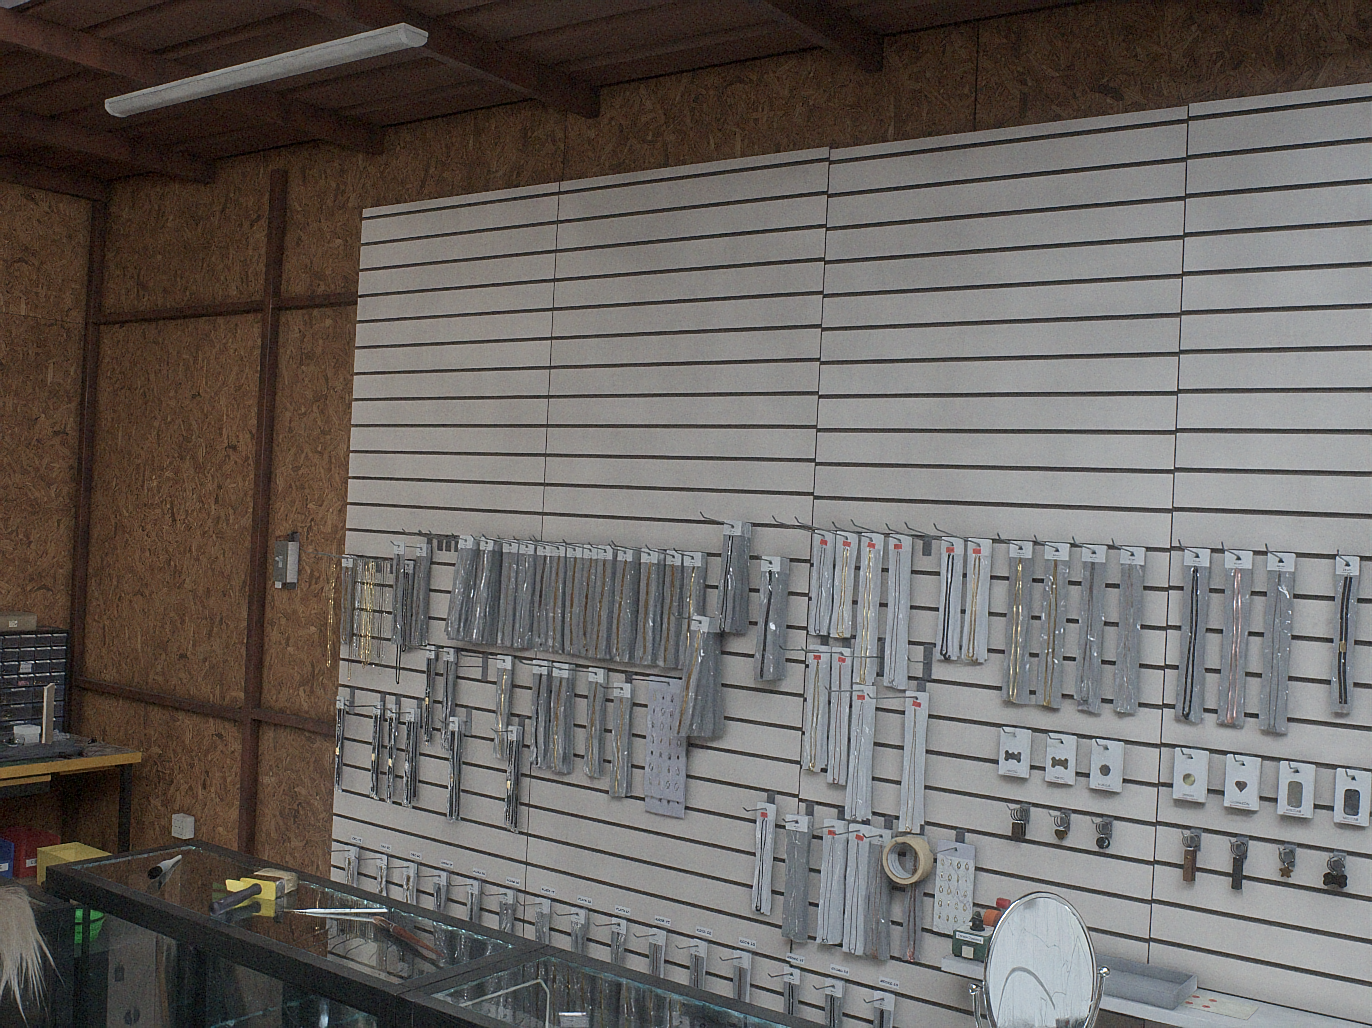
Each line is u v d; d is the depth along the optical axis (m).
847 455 3.236
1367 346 2.598
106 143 4.434
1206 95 2.816
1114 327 2.875
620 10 3.164
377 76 3.764
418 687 4.041
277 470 4.514
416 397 4.101
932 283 3.122
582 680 3.681
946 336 3.098
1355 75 2.648
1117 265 2.875
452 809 3.862
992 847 2.995
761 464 3.374
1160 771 2.790
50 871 2.660
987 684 3.015
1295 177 2.671
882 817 3.153
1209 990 2.728
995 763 3.011
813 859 3.254
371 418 4.196
